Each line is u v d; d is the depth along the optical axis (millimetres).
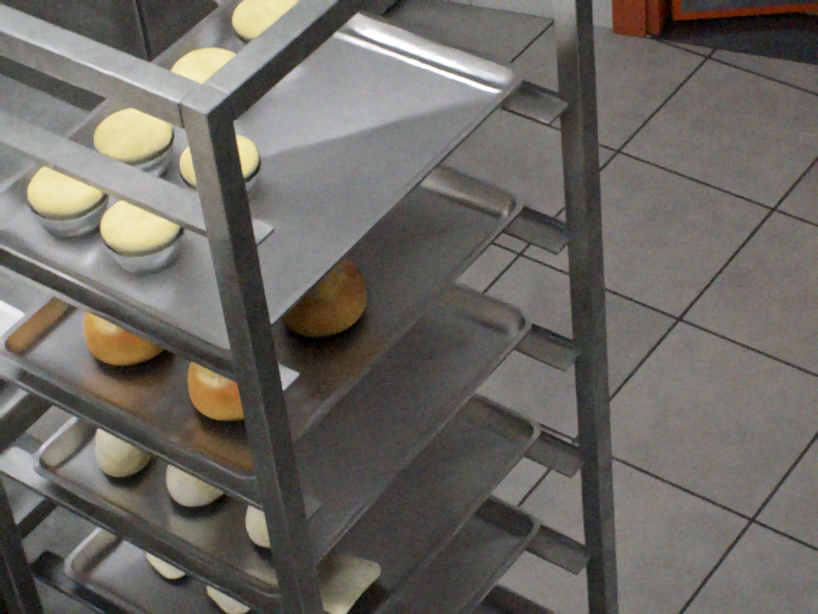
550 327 3472
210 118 1491
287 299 1784
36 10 3557
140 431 1909
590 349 2137
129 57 1539
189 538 2010
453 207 2079
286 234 1842
